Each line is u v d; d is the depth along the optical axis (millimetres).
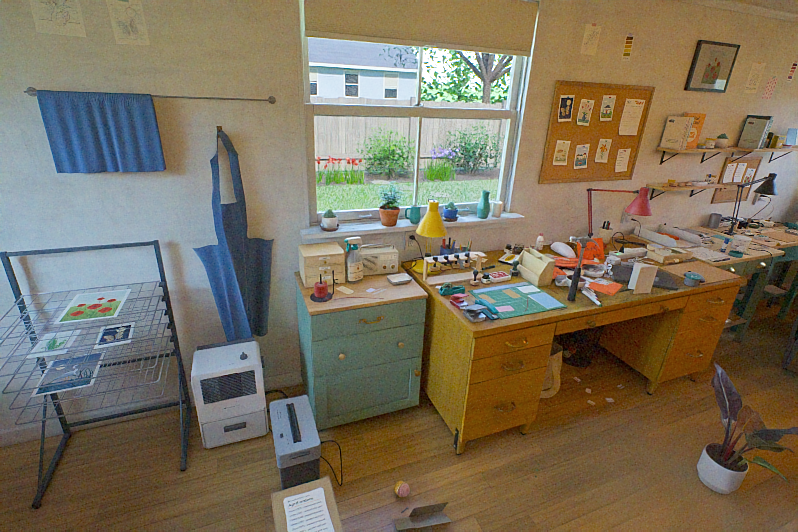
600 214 2884
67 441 2002
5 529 1602
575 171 2638
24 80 1513
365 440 2084
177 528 1633
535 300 1966
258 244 2048
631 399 2457
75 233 1753
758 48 2853
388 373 2095
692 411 2382
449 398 2006
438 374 2097
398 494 1779
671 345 2326
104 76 1594
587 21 2282
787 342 3002
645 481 1927
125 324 1814
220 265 1957
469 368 1790
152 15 1579
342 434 2115
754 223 3438
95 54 1560
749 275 3579
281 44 1775
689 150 2746
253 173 1929
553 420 2269
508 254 2491
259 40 1740
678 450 2108
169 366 2128
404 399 2199
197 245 1956
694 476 1964
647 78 2588
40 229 1701
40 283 1773
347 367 1974
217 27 1669
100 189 1727
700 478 1946
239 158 1882
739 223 3250
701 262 2537
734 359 2893
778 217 3749
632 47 2459
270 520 1679
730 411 1872
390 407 2179
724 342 3097
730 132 3071
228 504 1735
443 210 2354
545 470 1961
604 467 1991
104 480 1815
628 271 2321
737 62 2828
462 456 2017
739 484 1843
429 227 1886
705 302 2282
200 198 1884
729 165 3191
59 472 1843
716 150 2847
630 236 2987
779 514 1798
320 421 2036
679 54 2612
